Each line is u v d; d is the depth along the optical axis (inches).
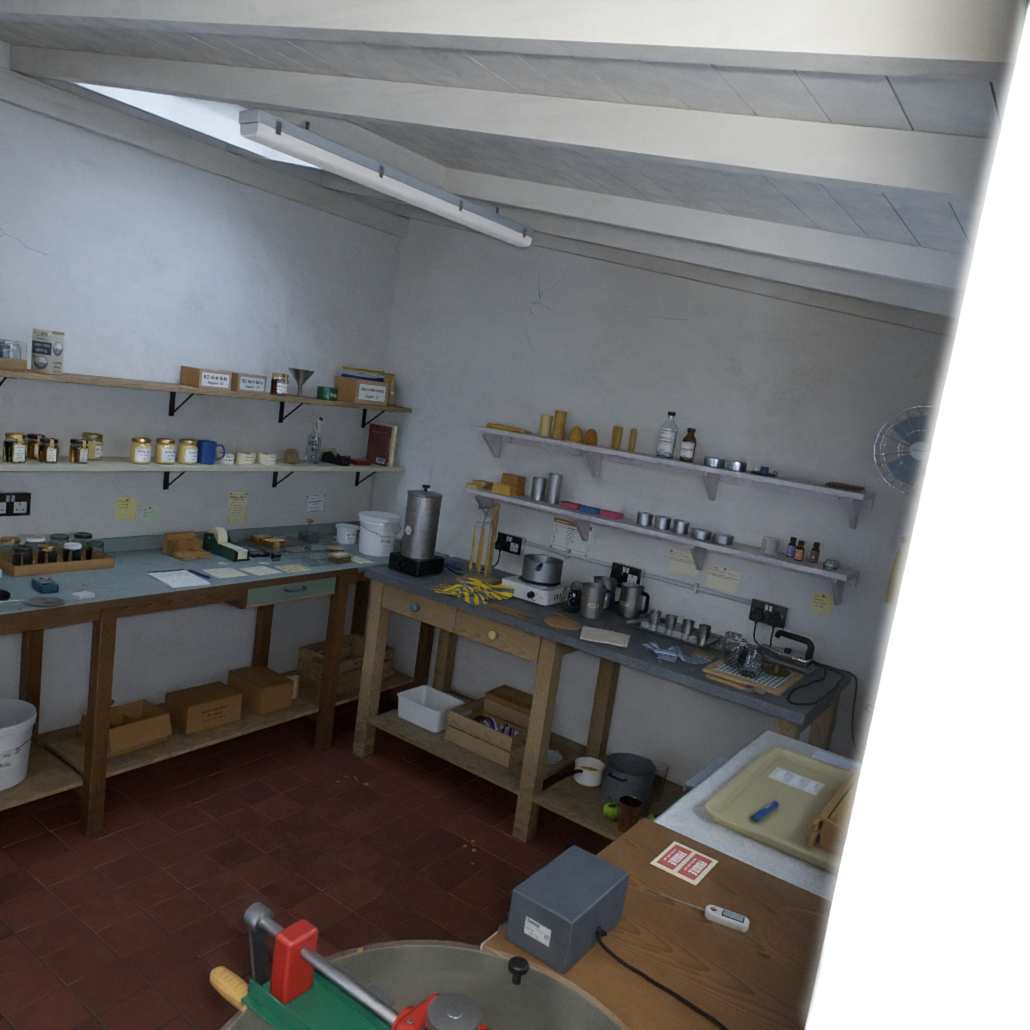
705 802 79.79
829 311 123.55
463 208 103.04
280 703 147.93
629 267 142.25
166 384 129.86
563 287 150.02
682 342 137.21
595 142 59.21
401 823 130.55
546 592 136.57
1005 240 3.38
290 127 80.30
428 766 151.06
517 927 53.38
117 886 106.10
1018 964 3.21
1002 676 3.26
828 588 125.31
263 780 137.75
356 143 96.68
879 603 121.22
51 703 130.78
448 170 109.32
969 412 3.47
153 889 106.51
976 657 3.34
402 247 172.15
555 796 130.05
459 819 134.19
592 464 143.97
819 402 124.91
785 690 110.47
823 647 126.10
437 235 166.57
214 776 136.82
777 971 54.75
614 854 66.22
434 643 171.78
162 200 129.18
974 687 3.34
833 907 4.12
